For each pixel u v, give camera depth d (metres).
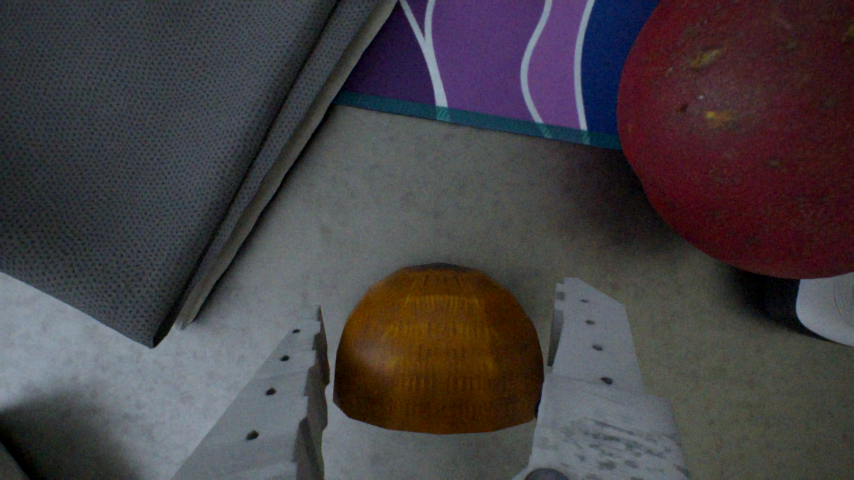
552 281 0.135
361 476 0.131
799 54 0.074
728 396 0.137
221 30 0.123
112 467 0.128
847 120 0.074
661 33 0.093
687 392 0.136
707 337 0.137
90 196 0.120
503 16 0.136
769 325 0.138
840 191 0.078
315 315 0.099
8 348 0.128
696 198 0.093
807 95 0.075
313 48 0.123
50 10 0.123
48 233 0.114
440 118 0.134
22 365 0.128
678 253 0.137
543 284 0.135
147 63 0.123
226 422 0.067
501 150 0.136
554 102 0.136
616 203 0.137
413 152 0.135
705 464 0.136
